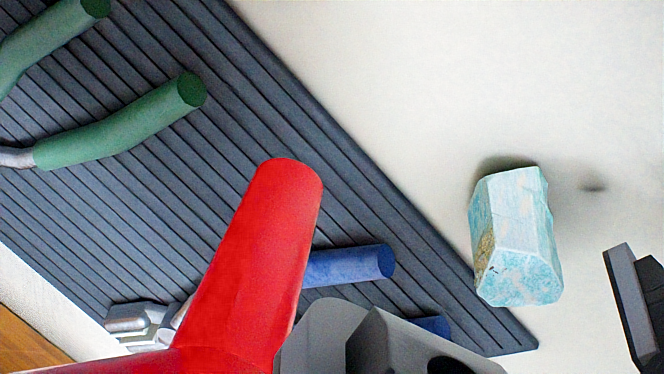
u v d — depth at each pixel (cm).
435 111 32.7
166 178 38.6
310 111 33.8
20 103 37.8
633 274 28.4
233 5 31.8
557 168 32.9
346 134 34.4
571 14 28.4
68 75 35.8
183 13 32.1
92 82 35.7
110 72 35.0
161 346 45.1
